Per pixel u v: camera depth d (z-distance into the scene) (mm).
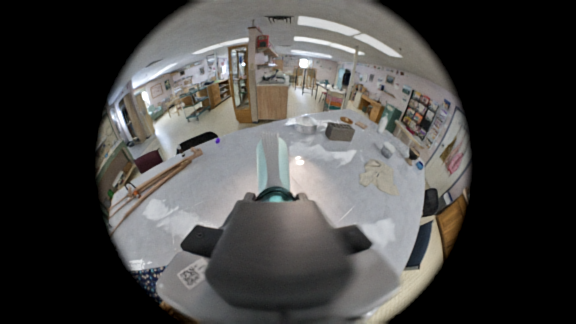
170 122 3072
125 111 1206
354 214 509
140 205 390
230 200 544
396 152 936
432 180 1352
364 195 586
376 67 2933
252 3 504
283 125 1082
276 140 129
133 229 257
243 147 833
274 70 3556
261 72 2279
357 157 817
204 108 3180
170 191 524
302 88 6227
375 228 442
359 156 828
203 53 2763
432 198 526
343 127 905
